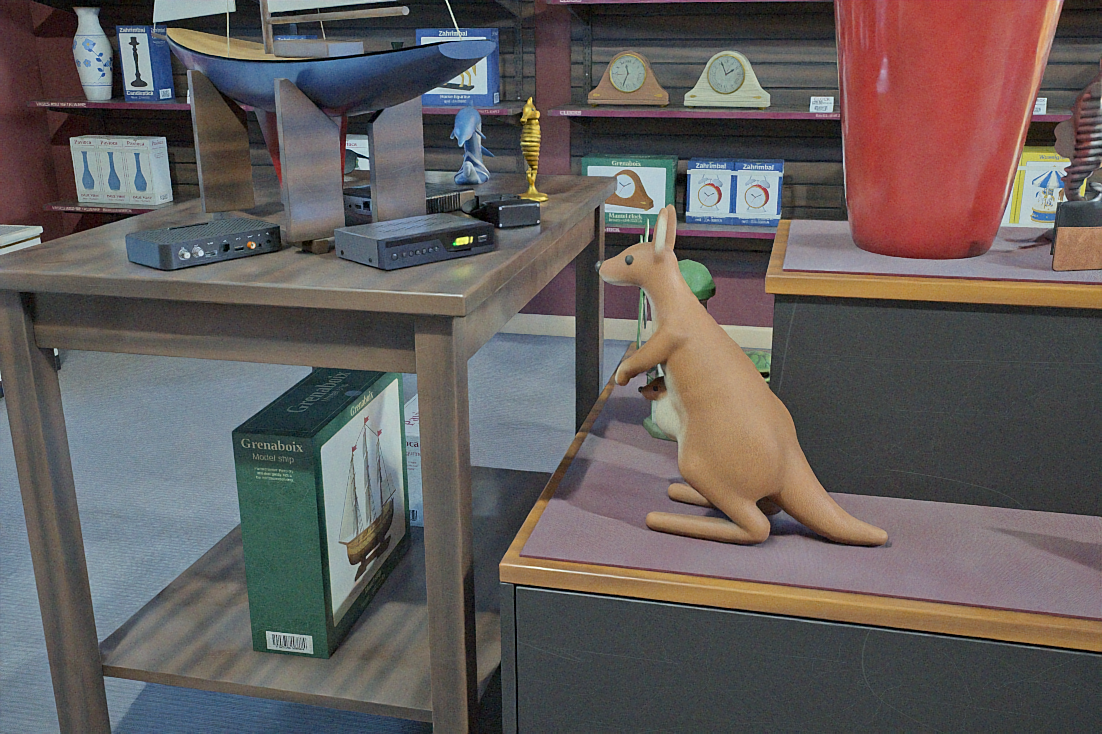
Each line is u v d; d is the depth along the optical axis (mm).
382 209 1445
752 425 1260
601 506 1420
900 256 1447
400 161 1445
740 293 3645
